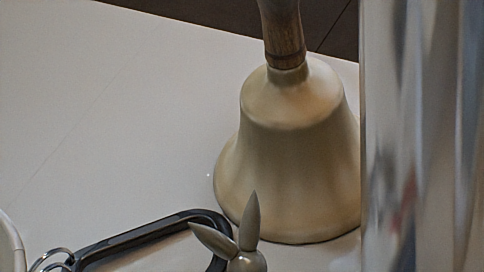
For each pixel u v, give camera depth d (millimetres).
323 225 418
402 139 264
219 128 479
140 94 504
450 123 244
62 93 513
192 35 532
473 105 235
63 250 411
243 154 426
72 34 548
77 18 557
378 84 265
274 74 399
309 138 403
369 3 253
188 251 428
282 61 392
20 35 554
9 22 564
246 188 428
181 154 470
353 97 481
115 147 479
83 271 428
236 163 434
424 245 283
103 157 476
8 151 488
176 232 436
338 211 419
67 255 435
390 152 275
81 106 504
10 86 524
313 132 402
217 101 492
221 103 491
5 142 493
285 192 417
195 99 496
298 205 418
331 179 416
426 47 235
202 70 510
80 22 554
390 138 271
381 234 306
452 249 275
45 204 459
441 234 274
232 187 435
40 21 561
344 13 1950
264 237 425
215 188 446
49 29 554
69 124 496
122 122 491
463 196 258
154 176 462
